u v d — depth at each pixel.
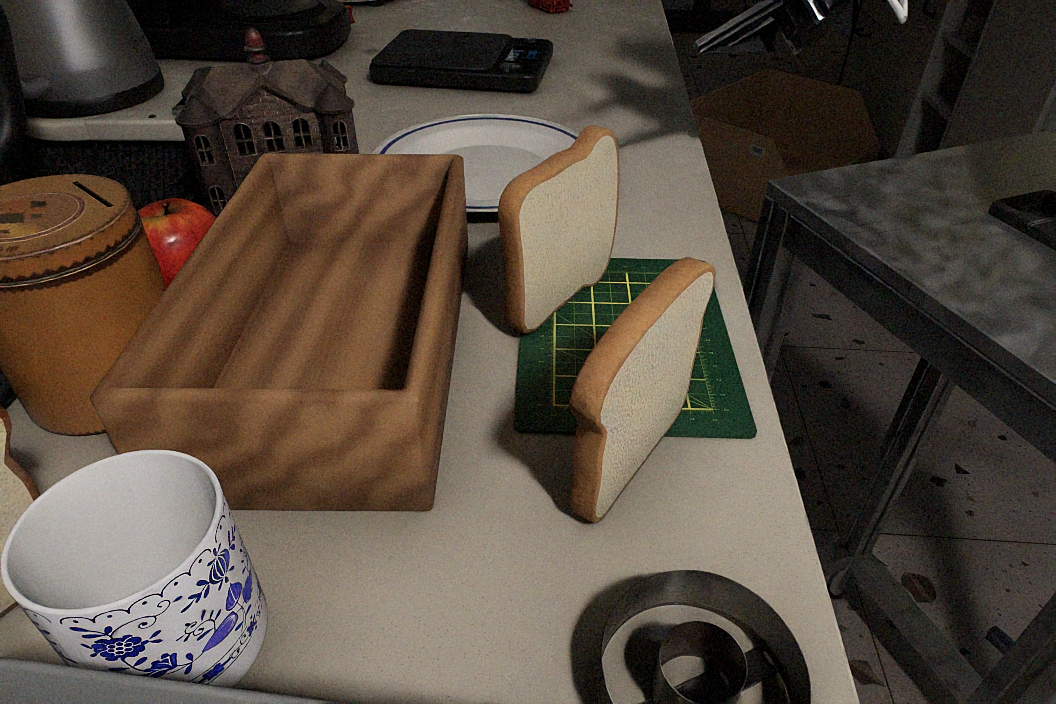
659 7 1.101
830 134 2.717
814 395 1.750
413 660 0.289
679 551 0.330
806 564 0.325
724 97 2.614
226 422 0.309
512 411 0.402
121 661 0.227
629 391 0.300
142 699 0.201
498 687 0.281
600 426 0.286
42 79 0.620
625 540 0.335
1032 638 0.530
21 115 0.510
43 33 0.608
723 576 0.289
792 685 0.274
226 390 0.303
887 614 1.178
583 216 0.444
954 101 2.341
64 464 0.370
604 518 0.345
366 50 0.924
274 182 0.498
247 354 0.428
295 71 0.518
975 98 2.063
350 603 0.309
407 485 0.334
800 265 0.736
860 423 1.675
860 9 2.965
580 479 0.319
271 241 0.493
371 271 0.500
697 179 0.634
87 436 0.386
